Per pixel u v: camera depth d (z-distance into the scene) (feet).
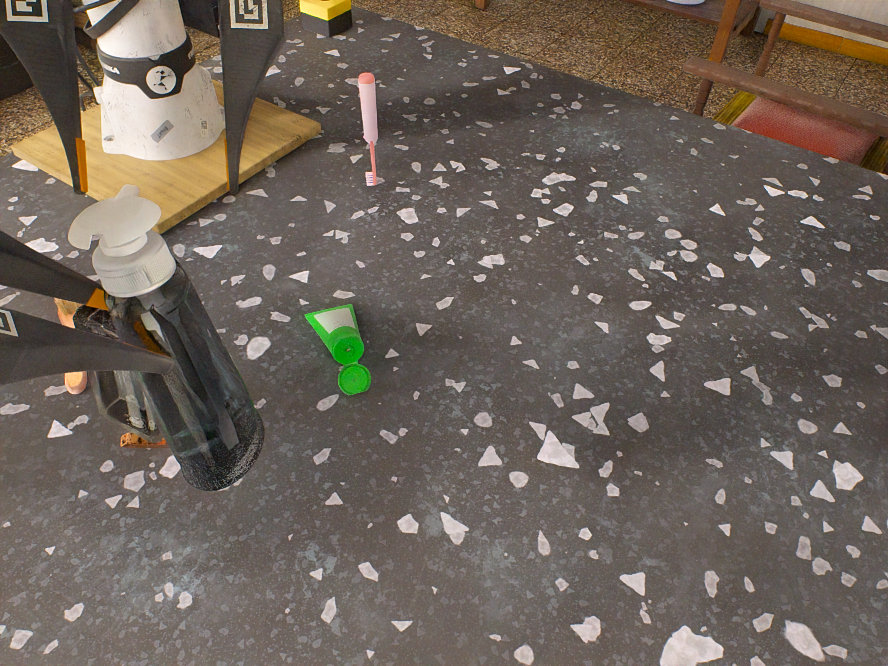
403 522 2.025
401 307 2.644
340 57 4.078
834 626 1.851
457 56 4.130
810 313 2.684
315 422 2.263
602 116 3.687
